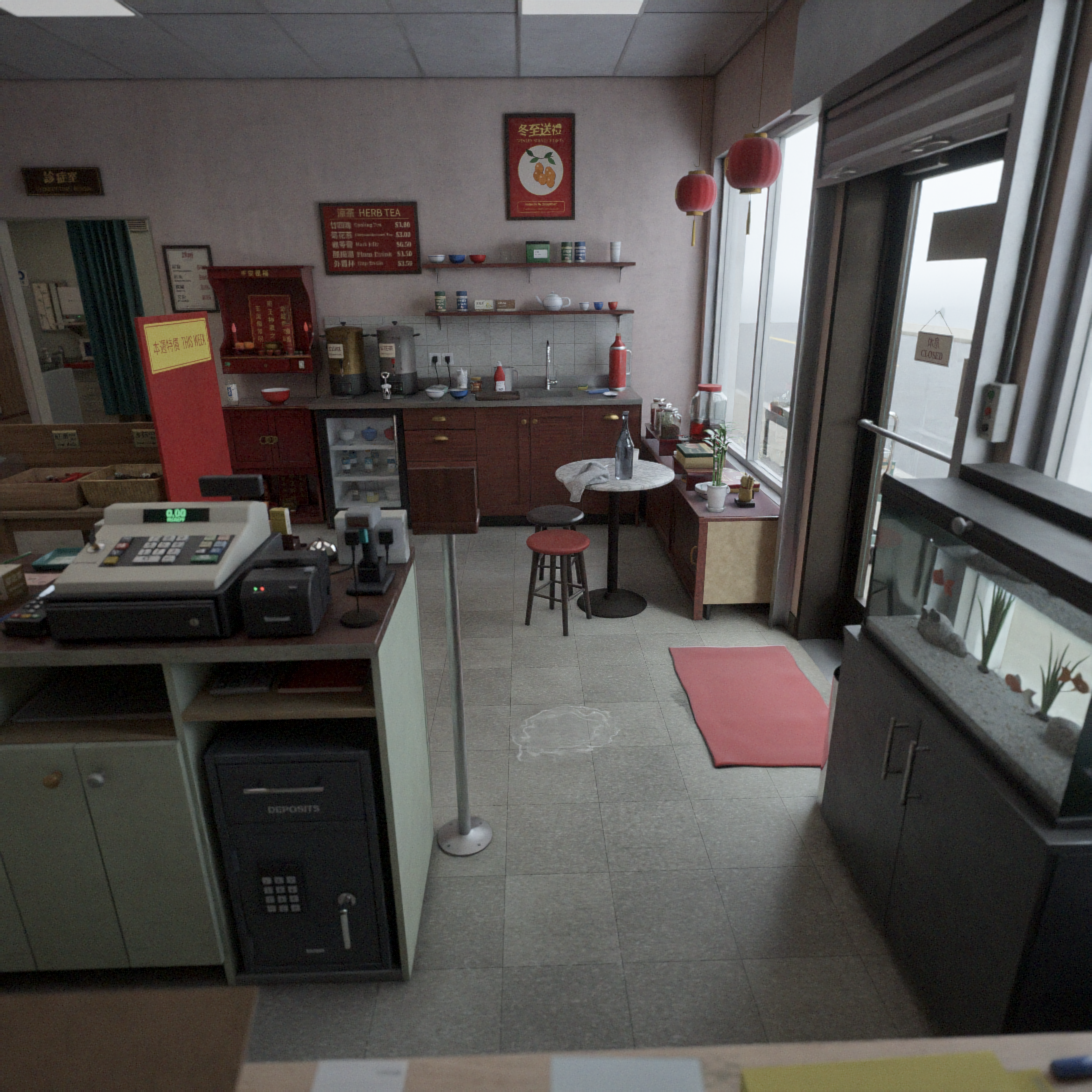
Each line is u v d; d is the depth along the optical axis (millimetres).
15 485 3229
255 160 4862
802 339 3219
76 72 4530
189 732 1598
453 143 4862
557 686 3144
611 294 5206
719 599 3706
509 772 2597
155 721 1642
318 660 1742
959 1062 750
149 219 4959
